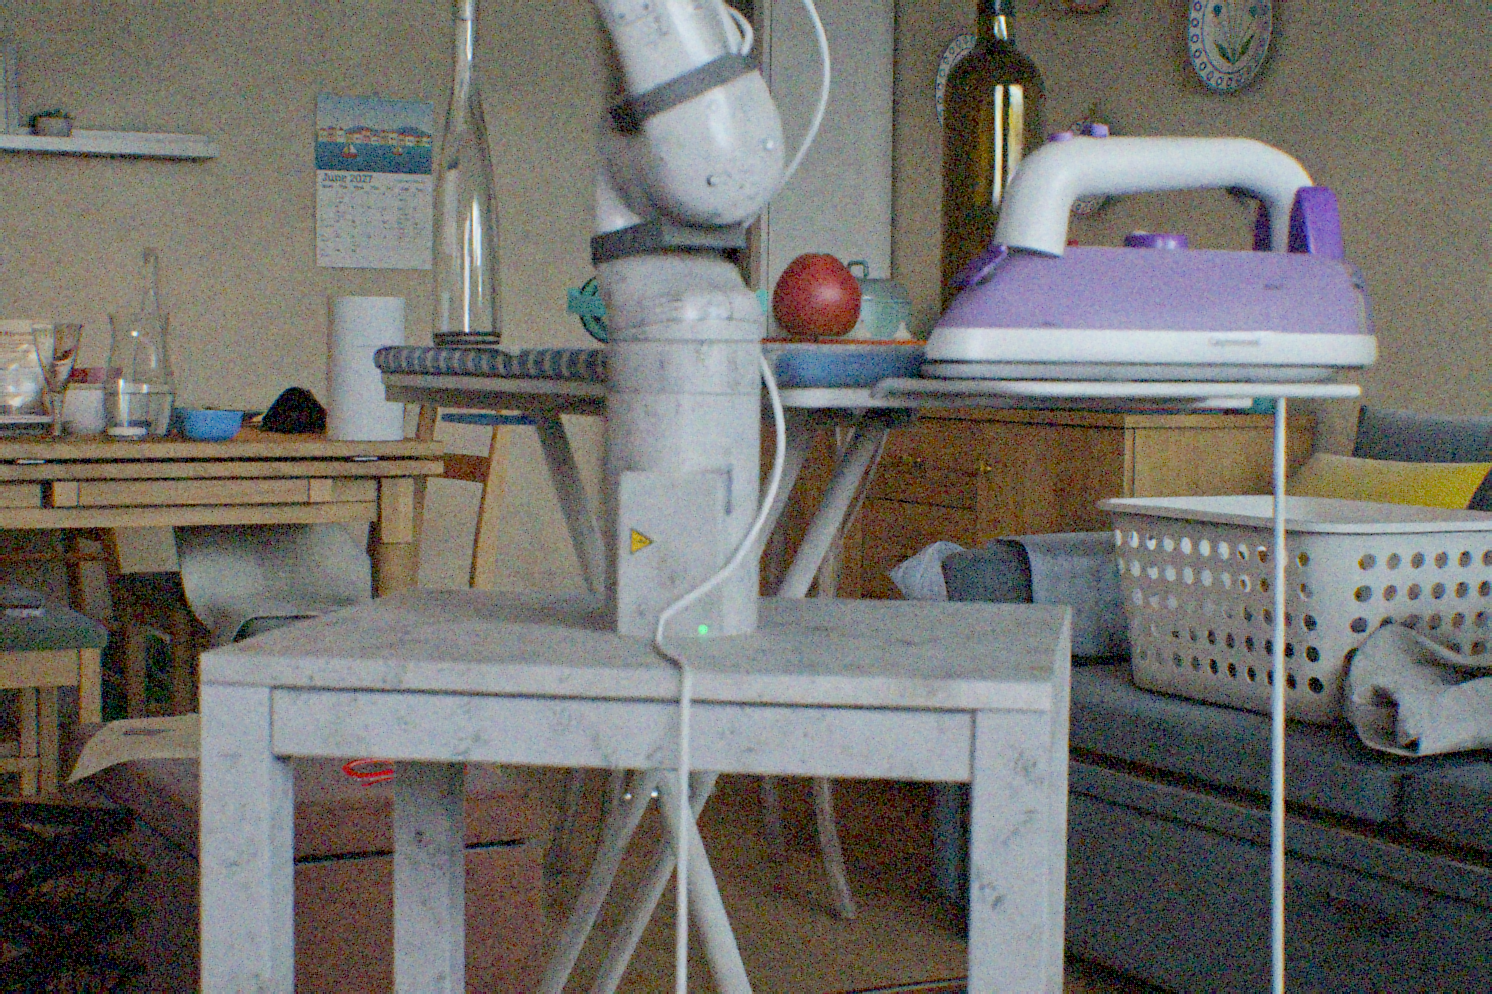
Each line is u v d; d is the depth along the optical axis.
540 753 1.307
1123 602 3.484
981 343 1.439
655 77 1.405
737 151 1.424
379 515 3.992
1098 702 3.458
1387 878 2.939
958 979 3.543
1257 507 3.642
